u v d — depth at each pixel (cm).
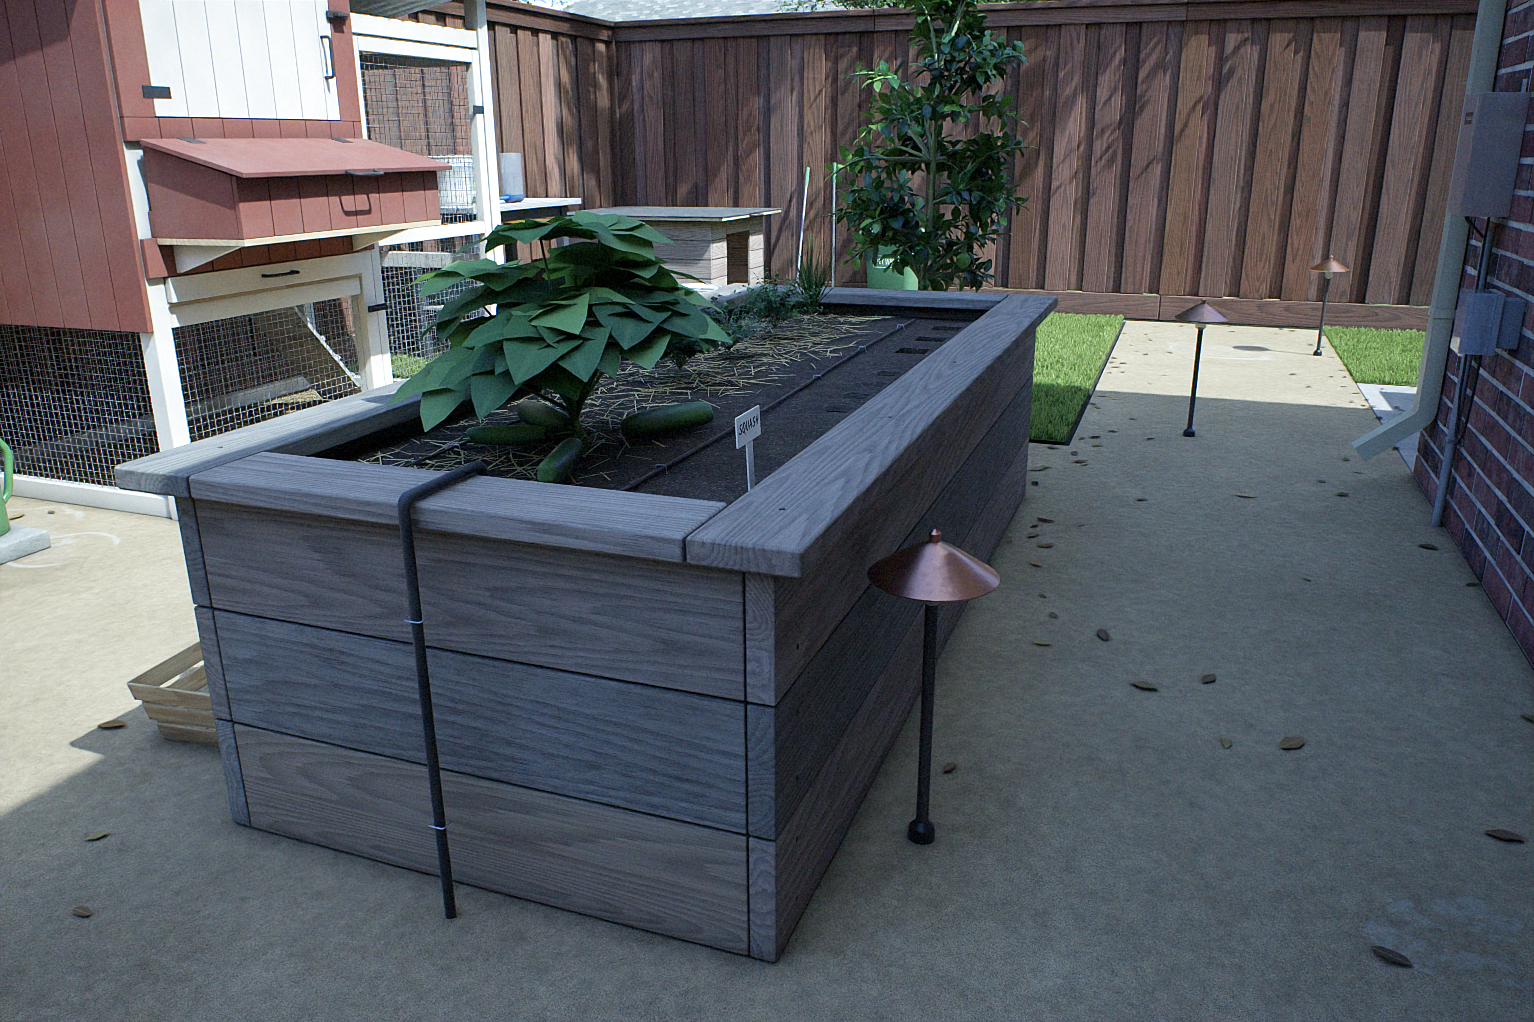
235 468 152.8
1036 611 255.4
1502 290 276.4
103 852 168.3
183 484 150.0
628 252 186.1
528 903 157.2
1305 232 641.1
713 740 137.5
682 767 140.5
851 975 143.1
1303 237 642.2
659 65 747.2
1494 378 277.2
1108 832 172.7
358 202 325.5
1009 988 140.6
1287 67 620.0
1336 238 636.5
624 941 149.5
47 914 154.2
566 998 139.4
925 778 167.9
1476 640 238.4
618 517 131.5
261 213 291.9
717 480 170.1
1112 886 160.0
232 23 313.3
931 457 203.0
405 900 157.8
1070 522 315.7
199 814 178.2
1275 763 191.5
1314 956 145.4
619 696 140.6
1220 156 645.3
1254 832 172.2
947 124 693.5
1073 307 698.7
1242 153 642.2
